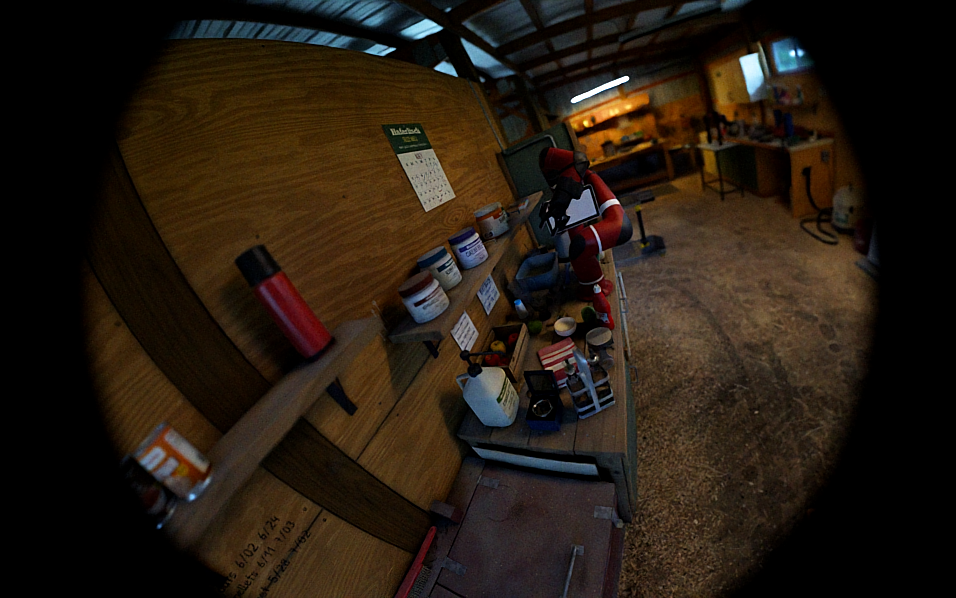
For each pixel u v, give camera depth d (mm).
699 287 2049
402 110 1022
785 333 1227
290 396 388
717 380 1316
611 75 4676
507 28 2201
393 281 838
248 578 287
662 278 2428
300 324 458
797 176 1738
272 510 392
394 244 870
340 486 537
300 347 466
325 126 692
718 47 2771
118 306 254
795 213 1918
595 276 1227
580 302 1300
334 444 560
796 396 918
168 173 340
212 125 415
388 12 1434
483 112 1695
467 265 968
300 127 619
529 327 1227
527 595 456
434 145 1185
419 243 978
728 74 2475
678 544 763
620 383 797
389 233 859
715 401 1222
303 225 607
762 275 1711
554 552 533
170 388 309
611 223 1053
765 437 889
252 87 494
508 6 1758
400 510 654
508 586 492
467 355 808
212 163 420
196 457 251
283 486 431
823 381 853
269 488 406
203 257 400
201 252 397
